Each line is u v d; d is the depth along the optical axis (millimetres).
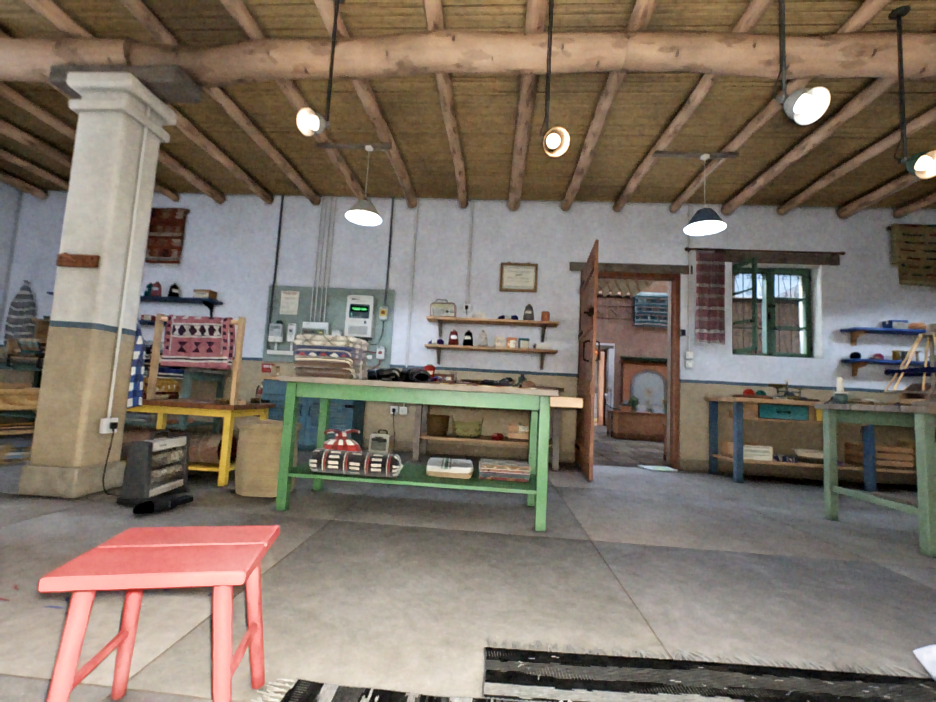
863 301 4649
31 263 5396
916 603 1624
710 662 1166
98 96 2590
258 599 974
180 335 2879
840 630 1390
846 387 4578
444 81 3017
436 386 2318
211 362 2851
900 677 1146
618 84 2945
